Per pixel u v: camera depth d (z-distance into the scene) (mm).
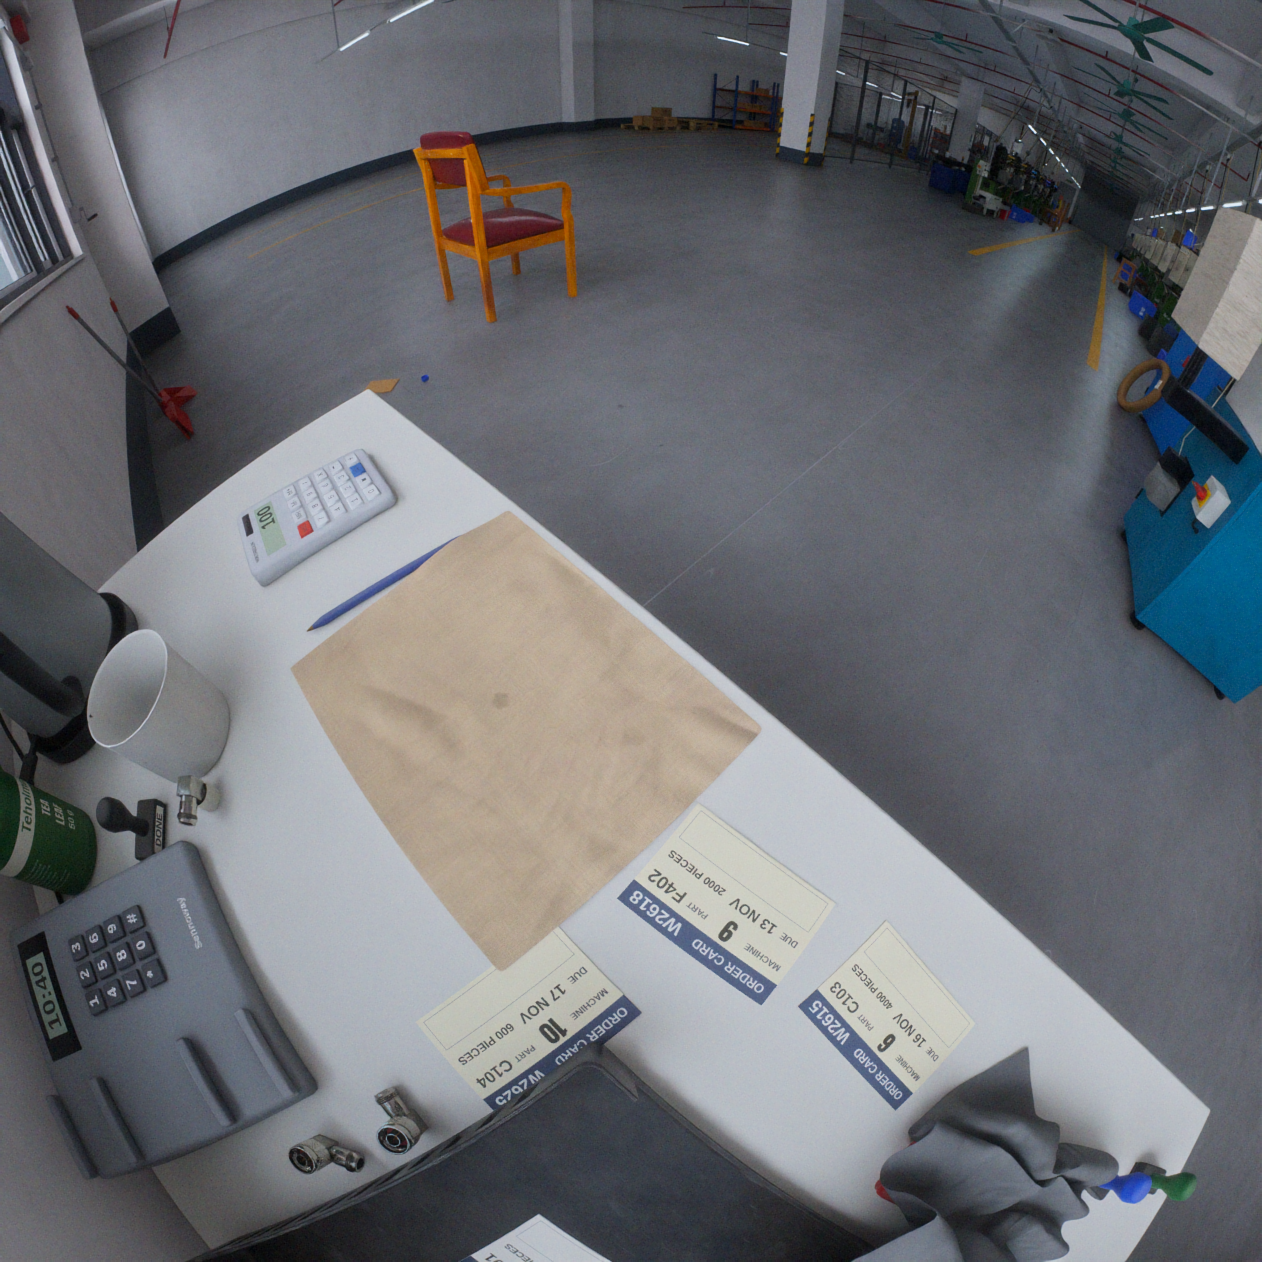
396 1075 211
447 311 2246
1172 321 3159
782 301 2315
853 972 244
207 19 2037
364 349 2080
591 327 2079
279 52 3435
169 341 2662
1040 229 7312
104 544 860
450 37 5014
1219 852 817
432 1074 214
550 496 1498
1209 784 944
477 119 6921
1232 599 887
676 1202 170
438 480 450
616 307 2199
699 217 3248
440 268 2156
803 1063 218
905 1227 140
